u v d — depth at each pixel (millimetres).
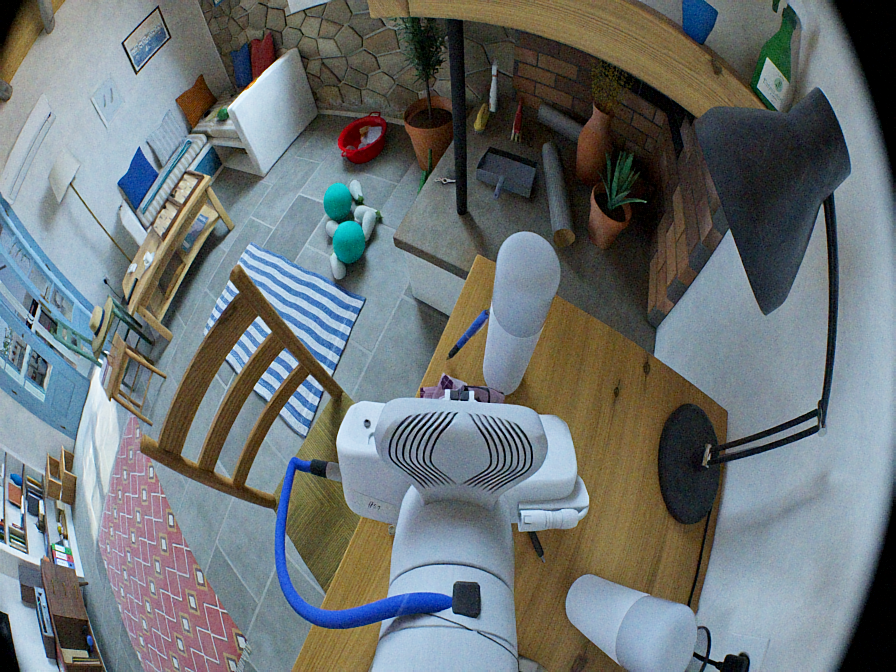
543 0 338
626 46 308
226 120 1881
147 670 679
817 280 121
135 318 1778
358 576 361
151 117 1662
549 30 375
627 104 994
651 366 412
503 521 143
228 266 1713
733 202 95
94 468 1261
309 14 1500
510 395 433
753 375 288
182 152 1852
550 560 339
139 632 785
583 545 337
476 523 132
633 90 924
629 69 333
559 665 277
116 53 911
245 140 1730
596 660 266
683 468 323
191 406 433
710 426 334
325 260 1576
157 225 1459
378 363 1312
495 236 1035
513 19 395
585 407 409
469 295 502
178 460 406
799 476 119
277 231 1742
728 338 396
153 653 748
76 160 871
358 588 355
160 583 948
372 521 389
